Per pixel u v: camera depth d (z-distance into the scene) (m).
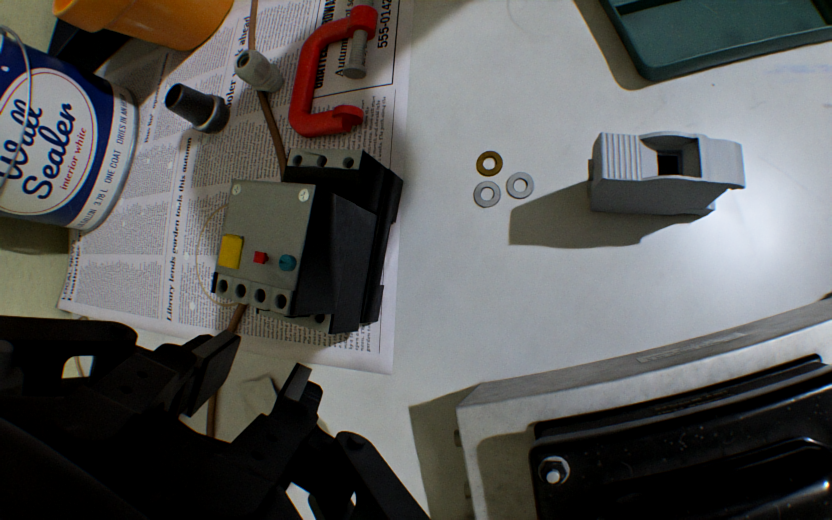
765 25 0.158
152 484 0.057
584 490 0.105
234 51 0.301
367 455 0.105
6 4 0.324
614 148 0.137
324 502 0.104
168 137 0.321
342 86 0.255
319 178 0.191
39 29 0.380
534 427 0.140
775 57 0.159
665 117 0.182
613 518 0.088
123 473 0.056
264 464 0.072
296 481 0.105
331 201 0.164
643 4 0.181
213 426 0.268
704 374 0.123
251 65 0.239
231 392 0.266
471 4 0.227
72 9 0.205
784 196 0.156
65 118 0.267
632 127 0.189
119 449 0.057
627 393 0.133
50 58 0.260
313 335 0.244
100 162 0.310
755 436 0.088
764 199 0.160
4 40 0.212
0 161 0.225
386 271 0.231
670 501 0.083
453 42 0.229
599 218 0.192
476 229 0.214
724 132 0.170
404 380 0.221
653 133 0.131
